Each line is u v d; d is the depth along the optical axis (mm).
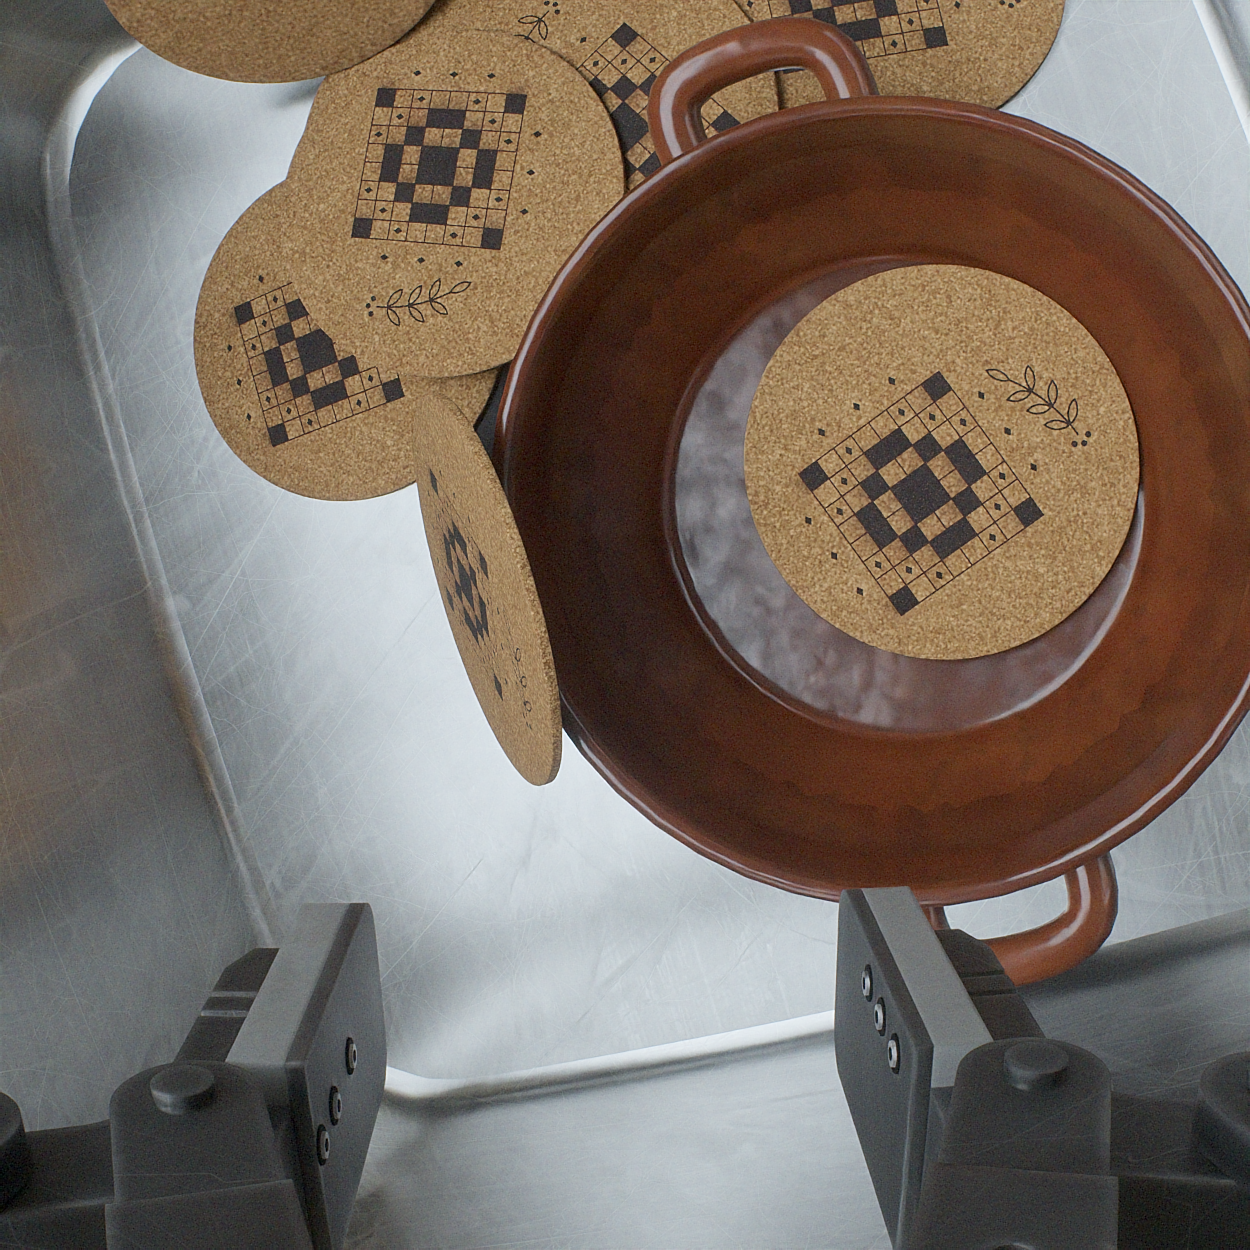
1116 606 331
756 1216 292
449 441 316
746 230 322
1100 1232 71
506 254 354
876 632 345
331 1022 118
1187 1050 294
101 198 397
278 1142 102
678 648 353
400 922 406
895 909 133
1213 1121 92
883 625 345
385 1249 326
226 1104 97
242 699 409
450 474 325
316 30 349
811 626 353
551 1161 351
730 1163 320
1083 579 330
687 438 354
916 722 349
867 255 333
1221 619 299
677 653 352
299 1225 75
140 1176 87
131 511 407
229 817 414
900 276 330
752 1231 286
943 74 326
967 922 362
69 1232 91
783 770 343
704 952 382
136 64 387
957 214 313
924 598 341
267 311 384
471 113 351
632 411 344
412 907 404
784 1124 331
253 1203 77
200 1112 96
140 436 405
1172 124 315
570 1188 333
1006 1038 114
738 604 357
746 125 289
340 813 405
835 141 295
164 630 409
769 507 348
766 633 356
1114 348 317
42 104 385
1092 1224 72
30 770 344
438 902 402
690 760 338
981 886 301
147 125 389
